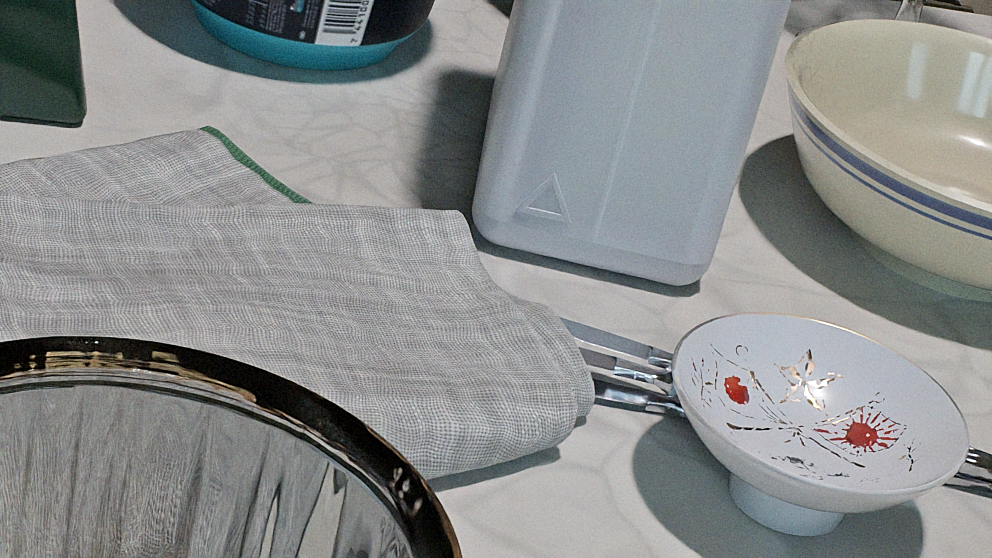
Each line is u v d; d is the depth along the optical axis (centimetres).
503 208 60.4
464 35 73.8
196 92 66.5
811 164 64.2
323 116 66.7
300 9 66.9
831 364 55.0
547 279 60.8
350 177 63.7
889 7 84.0
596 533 51.0
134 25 69.7
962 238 60.7
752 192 67.8
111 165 60.2
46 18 61.1
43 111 62.6
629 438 54.7
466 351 54.1
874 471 52.5
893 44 70.0
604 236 60.5
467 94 69.9
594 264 61.2
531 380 53.1
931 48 70.4
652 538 51.3
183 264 55.2
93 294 52.7
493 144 60.0
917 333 62.1
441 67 71.2
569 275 61.2
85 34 68.5
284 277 55.2
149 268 54.6
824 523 52.3
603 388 55.9
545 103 58.7
